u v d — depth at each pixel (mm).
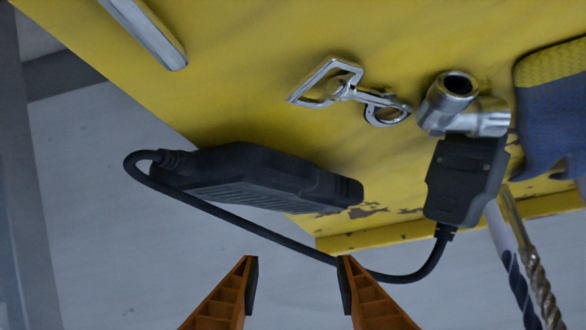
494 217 394
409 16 212
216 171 266
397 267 907
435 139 335
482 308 843
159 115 261
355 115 289
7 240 585
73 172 1192
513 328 819
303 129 297
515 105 303
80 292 1058
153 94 242
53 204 1170
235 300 160
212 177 273
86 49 205
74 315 1040
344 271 174
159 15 193
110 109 1240
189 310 979
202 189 289
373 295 161
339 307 906
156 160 263
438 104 255
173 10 191
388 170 378
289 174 280
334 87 241
